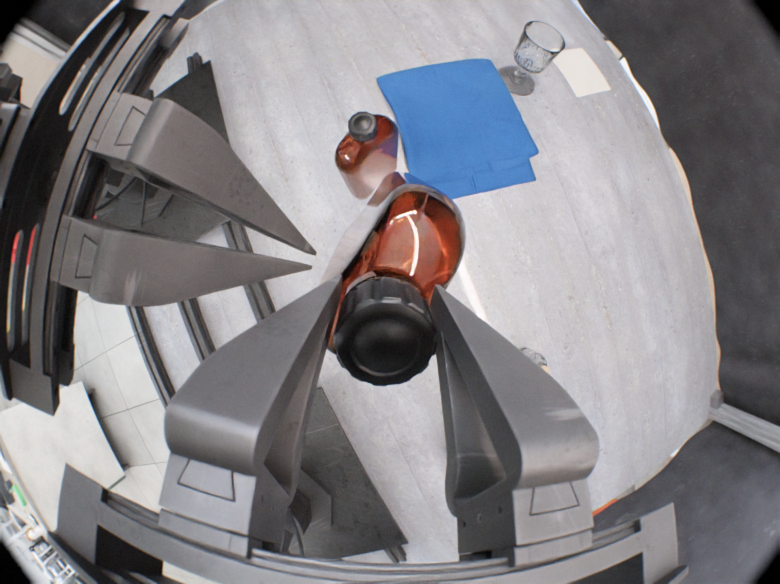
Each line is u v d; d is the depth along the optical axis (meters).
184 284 0.083
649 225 0.549
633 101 0.535
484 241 0.551
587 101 0.537
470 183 0.541
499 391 0.069
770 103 0.160
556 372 0.562
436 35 0.531
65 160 0.052
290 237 0.112
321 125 0.541
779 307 0.308
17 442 0.521
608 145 0.542
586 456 0.054
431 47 0.533
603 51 0.529
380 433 0.566
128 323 1.276
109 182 0.397
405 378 0.106
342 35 0.531
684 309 0.558
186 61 0.529
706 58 0.276
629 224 0.550
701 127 0.403
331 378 0.562
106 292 0.063
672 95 0.447
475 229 0.550
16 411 0.599
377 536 0.541
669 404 0.569
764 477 0.230
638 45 0.451
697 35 0.252
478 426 0.093
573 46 0.530
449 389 0.099
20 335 0.055
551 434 0.057
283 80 0.536
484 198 0.548
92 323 1.276
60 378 0.074
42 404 0.054
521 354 0.083
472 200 0.548
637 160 0.543
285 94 0.537
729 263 0.474
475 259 0.553
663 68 0.420
